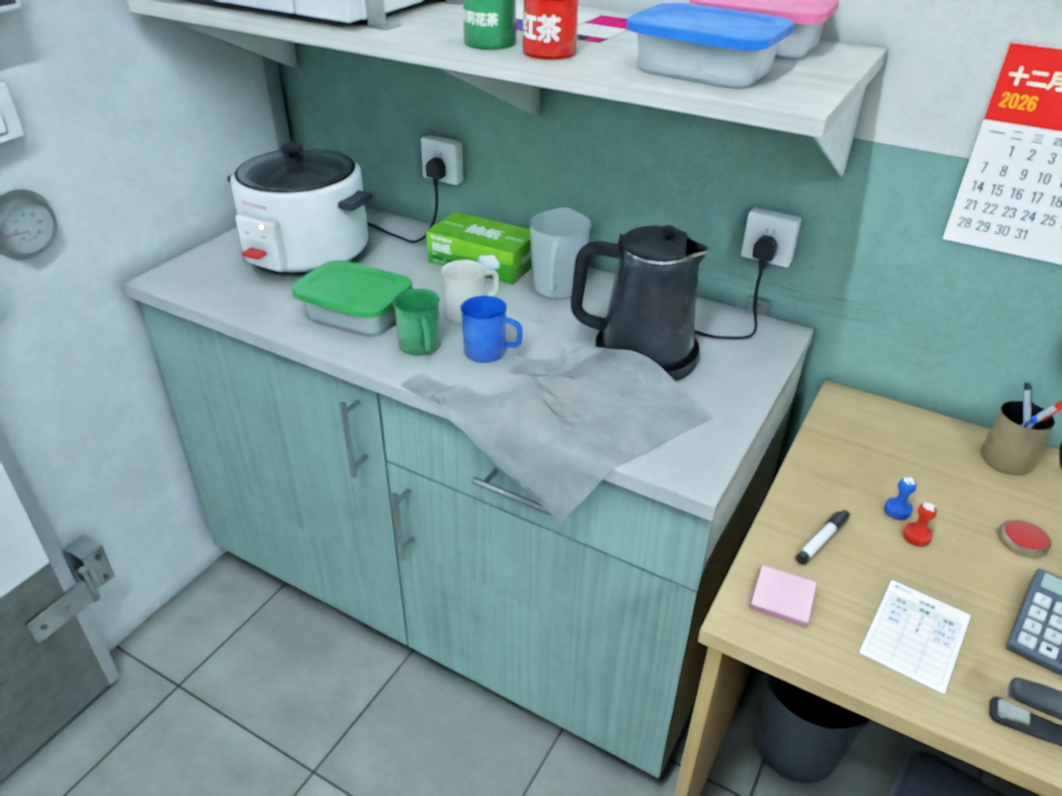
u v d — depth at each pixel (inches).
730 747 69.62
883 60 48.06
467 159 67.76
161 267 66.20
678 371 53.86
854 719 66.84
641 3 54.17
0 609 61.06
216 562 85.36
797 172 54.76
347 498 65.25
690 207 59.95
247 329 58.95
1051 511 50.63
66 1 54.98
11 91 53.72
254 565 84.90
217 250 68.65
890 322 56.87
